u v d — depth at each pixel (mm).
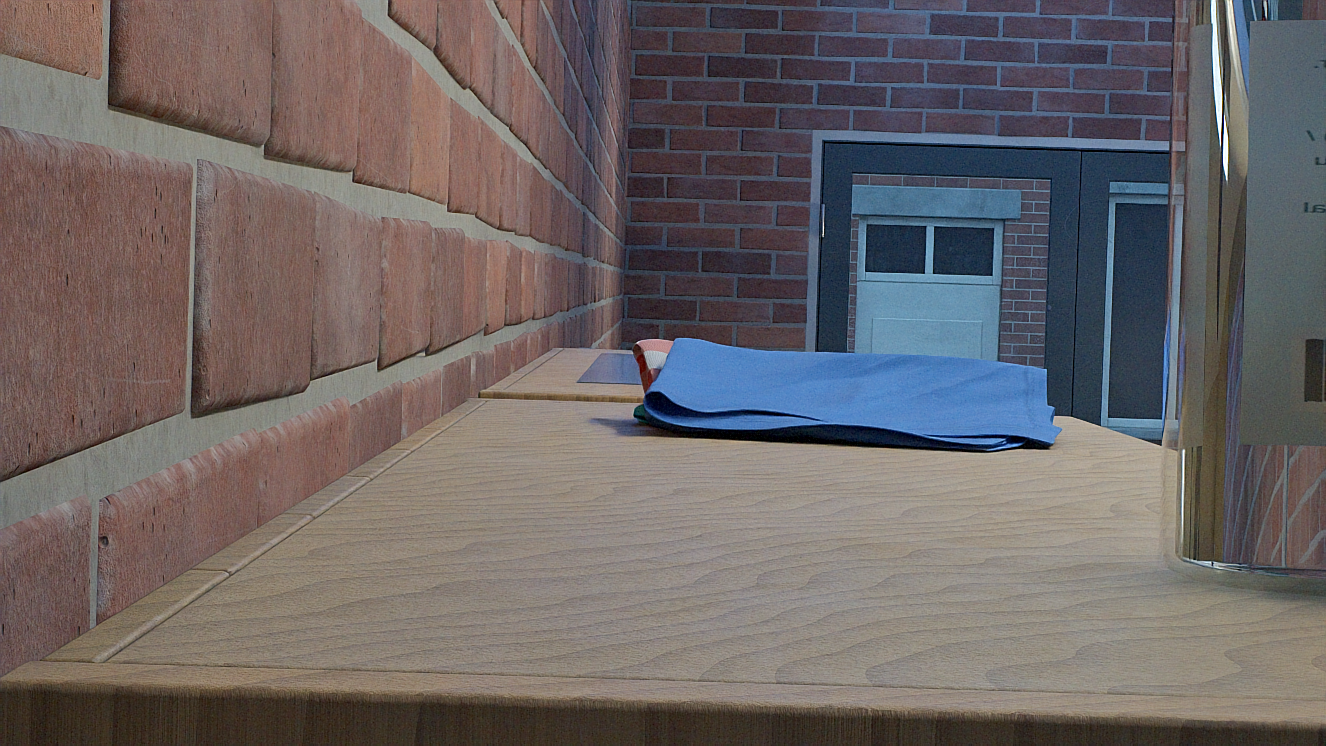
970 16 8219
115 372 580
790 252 8247
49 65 516
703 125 8231
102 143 567
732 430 1117
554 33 2778
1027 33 8221
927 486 871
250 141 763
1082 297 8254
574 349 2453
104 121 569
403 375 1252
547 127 2624
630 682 425
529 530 676
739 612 520
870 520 736
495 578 566
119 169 578
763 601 540
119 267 581
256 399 787
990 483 894
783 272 8247
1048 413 1154
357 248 1029
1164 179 8241
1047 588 580
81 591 551
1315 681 450
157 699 408
